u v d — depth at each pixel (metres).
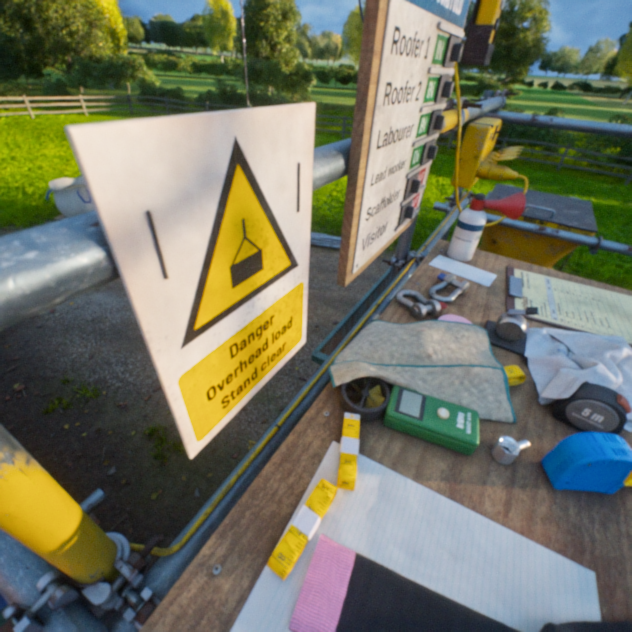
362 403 0.450
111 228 0.203
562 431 0.466
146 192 0.214
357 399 0.490
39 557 0.423
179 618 0.290
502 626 0.291
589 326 0.660
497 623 0.294
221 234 0.286
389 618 0.290
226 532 0.344
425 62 0.503
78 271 0.201
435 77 0.567
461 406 0.450
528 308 0.573
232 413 0.416
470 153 1.094
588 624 0.294
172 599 0.300
